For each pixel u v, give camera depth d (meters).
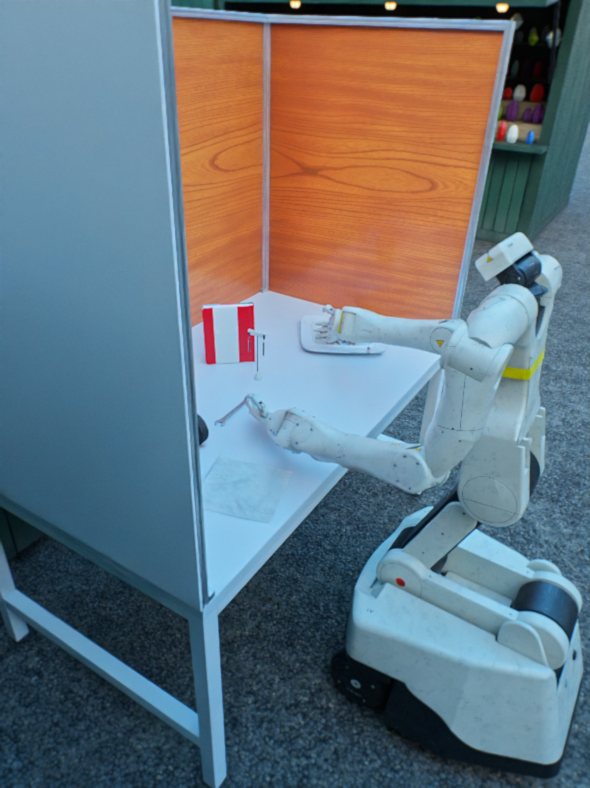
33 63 0.755
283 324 2.261
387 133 1.997
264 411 1.529
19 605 1.731
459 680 1.476
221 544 1.280
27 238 0.917
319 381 1.899
